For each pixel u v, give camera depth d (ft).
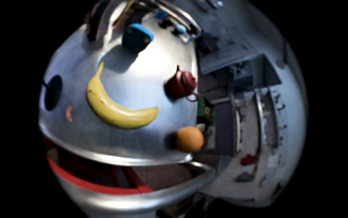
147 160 0.529
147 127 0.579
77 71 0.241
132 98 0.531
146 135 0.564
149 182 2.930
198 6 3.097
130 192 0.445
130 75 0.531
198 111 4.744
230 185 3.180
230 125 4.787
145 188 0.590
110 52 0.411
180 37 1.165
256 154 2.863
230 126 4.768
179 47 1.051
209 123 6.031
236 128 2.886
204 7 2.782
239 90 14.142
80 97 0.279
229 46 5.850
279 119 1.856
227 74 9.944
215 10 2.997
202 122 5.286
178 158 0.730
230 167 3.804
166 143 0.668
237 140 2.680
